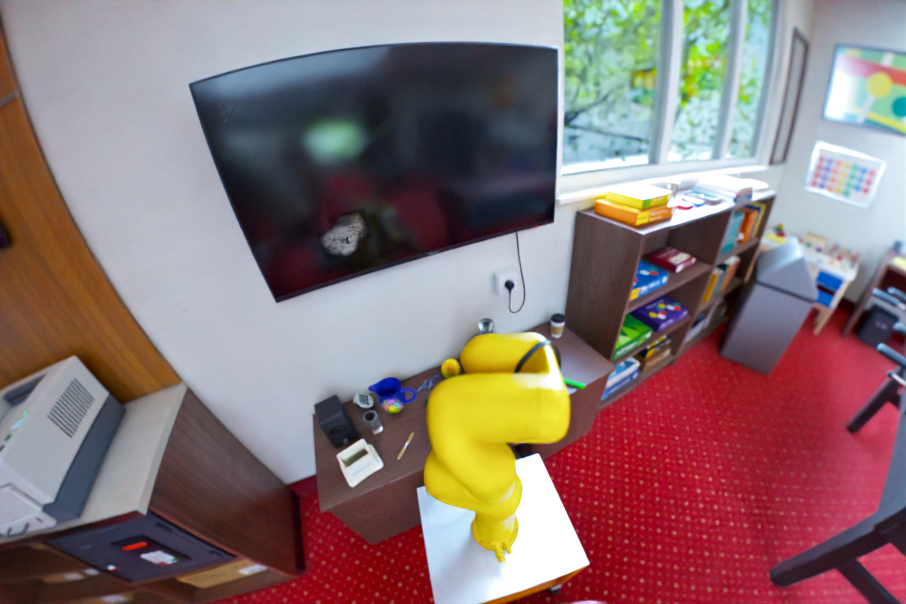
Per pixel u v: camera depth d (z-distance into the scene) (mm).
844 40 1062
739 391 1456
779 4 1062
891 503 342
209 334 761
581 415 1219
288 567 895
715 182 1196
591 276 1169
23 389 420
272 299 804
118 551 484
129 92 404
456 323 1163
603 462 1294
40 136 326
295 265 716
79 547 416
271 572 907
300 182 626
